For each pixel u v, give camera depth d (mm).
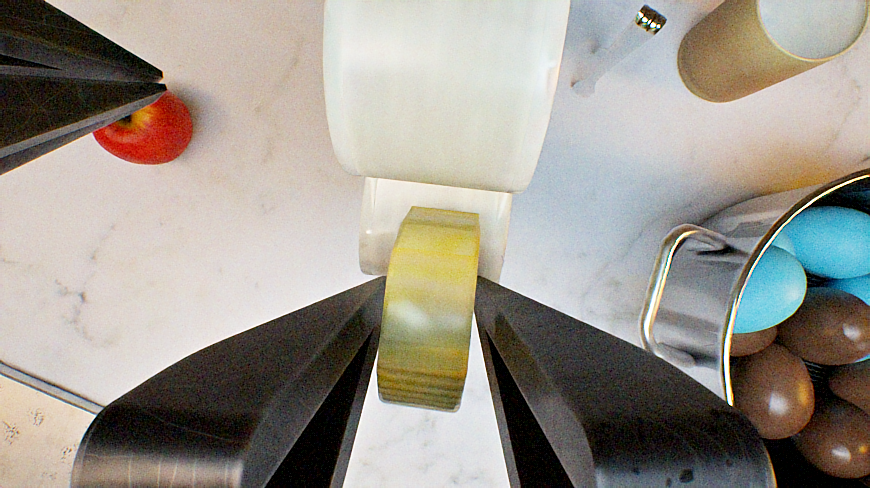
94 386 397
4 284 396
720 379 302
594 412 55
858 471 349
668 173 416
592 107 415
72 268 398
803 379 361
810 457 366
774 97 420
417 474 405
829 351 332
